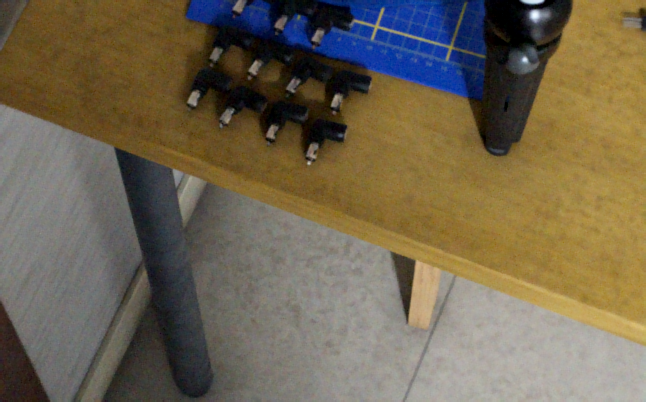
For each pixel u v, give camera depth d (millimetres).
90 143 1467
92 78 1099
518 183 1068
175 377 1745
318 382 1800
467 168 1072
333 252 1860
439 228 1056
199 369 1711
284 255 1858
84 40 1111
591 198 1063
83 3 1122
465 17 1113
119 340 1770
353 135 1082
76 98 1094
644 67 1101
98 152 1498
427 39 1106
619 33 1111
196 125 1085
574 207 1061
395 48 1104
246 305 1835
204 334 1663
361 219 1058
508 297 1837
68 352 1636
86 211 1527
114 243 1654
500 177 1069
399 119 1086
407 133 1082
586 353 1811
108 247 1638
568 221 1057
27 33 1113
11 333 1419
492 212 1060
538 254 1048
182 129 1084
